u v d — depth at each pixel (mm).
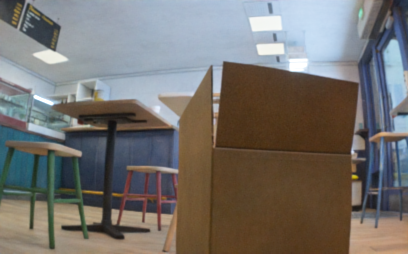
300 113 447
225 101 425
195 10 4065
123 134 3961
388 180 3670
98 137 4062
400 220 2332
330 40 4611
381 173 2127
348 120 465
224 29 4567
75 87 6883
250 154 439
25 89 3589
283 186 440
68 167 4121
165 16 4233
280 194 437
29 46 4996
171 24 4460
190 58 5684
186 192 633
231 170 429
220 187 422
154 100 6236
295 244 428
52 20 4005
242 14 4113
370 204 4491
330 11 3794
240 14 4117
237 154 435
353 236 1735
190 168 603
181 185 716
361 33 3818
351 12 3730
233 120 431
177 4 3922
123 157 3908
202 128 503
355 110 465
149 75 6381
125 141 3942
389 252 1142
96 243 1396
